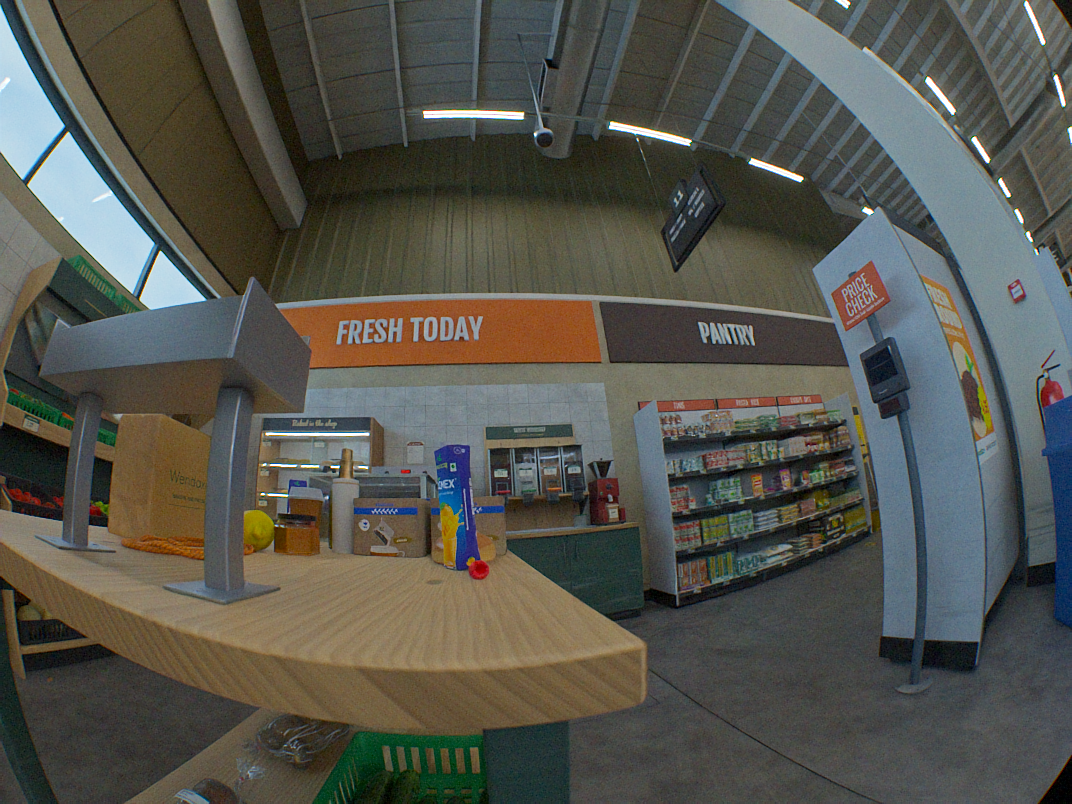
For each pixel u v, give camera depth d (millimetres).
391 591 287
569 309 4026
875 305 934
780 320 4349
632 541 2766
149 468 377
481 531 640
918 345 836
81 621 96
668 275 4466
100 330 196
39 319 944
